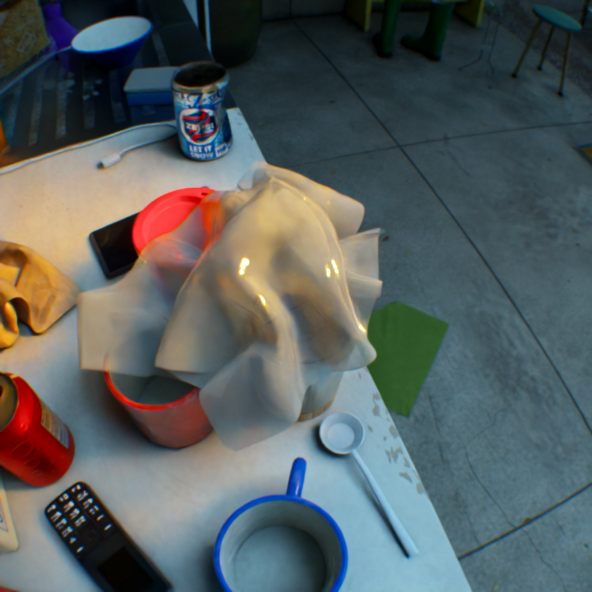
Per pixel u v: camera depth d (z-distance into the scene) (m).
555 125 2.319
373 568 0.358
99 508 0.361
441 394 1.430
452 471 1.293
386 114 2.242
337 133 2.134
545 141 2.212
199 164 0.624
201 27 2.190
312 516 0.315
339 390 0.450
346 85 2.381
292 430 0.426
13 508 0.365
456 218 1.855
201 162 0.626
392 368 1.474
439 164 2.041
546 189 1.995
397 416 1.387
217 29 2.204
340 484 0.399
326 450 0.416
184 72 0.561
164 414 0.343
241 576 0.346
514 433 1.358
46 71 0.786
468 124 2.238
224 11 2.136
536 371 1.480
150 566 0.337
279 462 0.409
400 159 2.046
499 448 1.332
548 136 2.242
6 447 0.305
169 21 0.893
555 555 1.137
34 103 0.717
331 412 0.437
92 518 0.355
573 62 2.851
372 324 1.556
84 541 0.343
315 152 2.048
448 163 2.049
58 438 0.363
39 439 0.333
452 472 1.291
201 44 0.826
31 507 0.368
